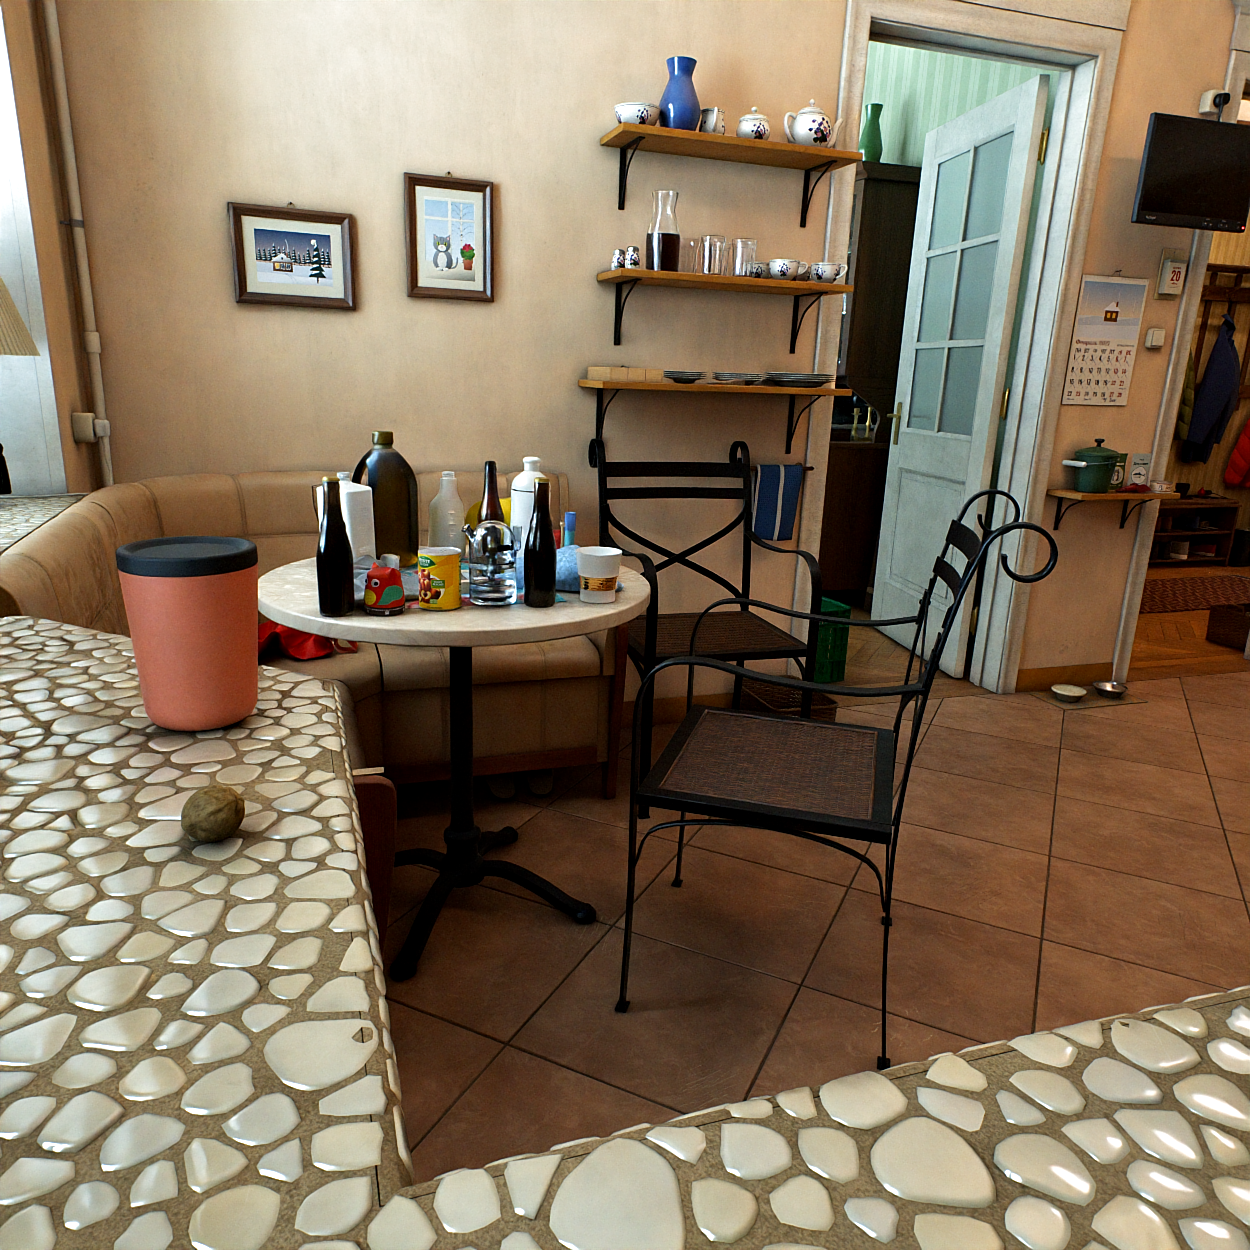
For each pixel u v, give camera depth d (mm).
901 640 4324
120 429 2485
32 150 2074
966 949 2019
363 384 2650
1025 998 1868
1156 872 2379
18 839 523
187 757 638
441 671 2367
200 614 648
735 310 2953
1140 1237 307
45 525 1637
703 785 1702
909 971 1935
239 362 2534
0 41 1919
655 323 2880
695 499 3076
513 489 2015
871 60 4863
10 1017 386
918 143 4539
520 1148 1462
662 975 1888
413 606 1700
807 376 2845
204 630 652
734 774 1762
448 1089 1574
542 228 2700
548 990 1829
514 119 2603
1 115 1945
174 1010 394
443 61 2511
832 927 2077
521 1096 1564
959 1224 308
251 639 687
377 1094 352
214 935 445
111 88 2297
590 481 2942
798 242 2964
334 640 2373
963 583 1426
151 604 640
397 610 1639
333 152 2481
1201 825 2649
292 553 2571
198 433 2546
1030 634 3695
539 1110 1536
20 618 956
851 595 5248
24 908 463
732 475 2926
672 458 3012
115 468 2504
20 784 593
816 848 2423
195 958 426
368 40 2444
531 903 2123
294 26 2384
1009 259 3460
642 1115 1534
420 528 2692
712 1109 355
